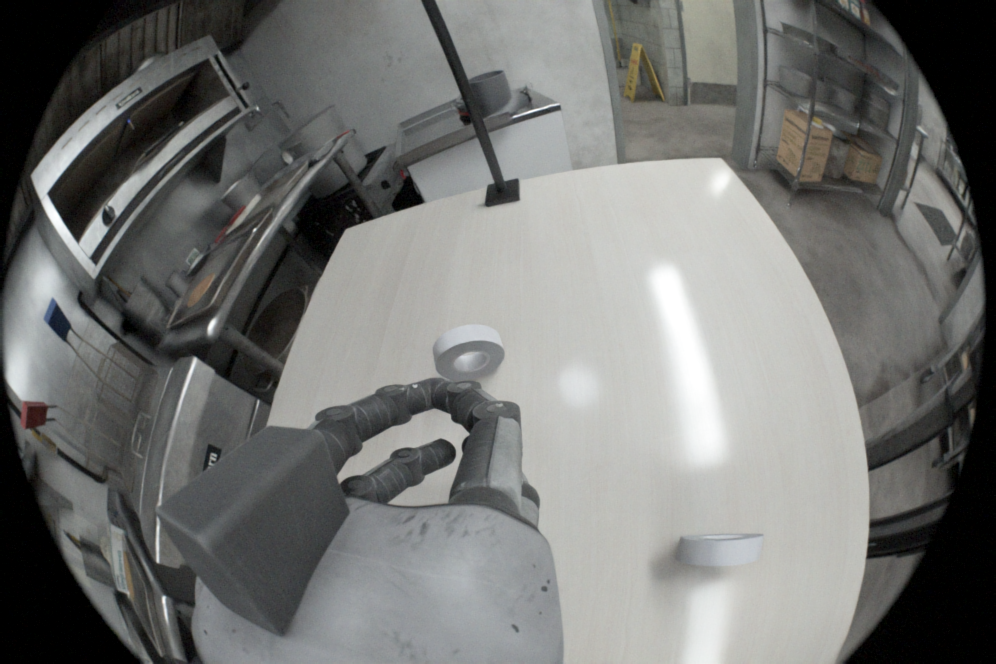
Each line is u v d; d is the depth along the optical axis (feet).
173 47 1.319
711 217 1.194
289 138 3.527
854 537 0.263
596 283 1.191
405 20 3.273
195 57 1.418
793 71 2.407
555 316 1.164
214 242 3.014
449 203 1.857
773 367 0.761
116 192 1.081
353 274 1.752
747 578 0.436
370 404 0.413
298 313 3.407
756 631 0.288
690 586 0.507
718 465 0.685
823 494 0.447
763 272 0.955
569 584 0.635
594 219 1.399
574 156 5.400
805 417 0.620
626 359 0.981
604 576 0.620
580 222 1.414
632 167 1.563
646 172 1.504
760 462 0.628
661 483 0.725
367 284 1.644
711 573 0.504
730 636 0.328
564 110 4.632
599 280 1.195
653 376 0.916
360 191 3.744
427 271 1.538
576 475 0.825
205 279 1.848
